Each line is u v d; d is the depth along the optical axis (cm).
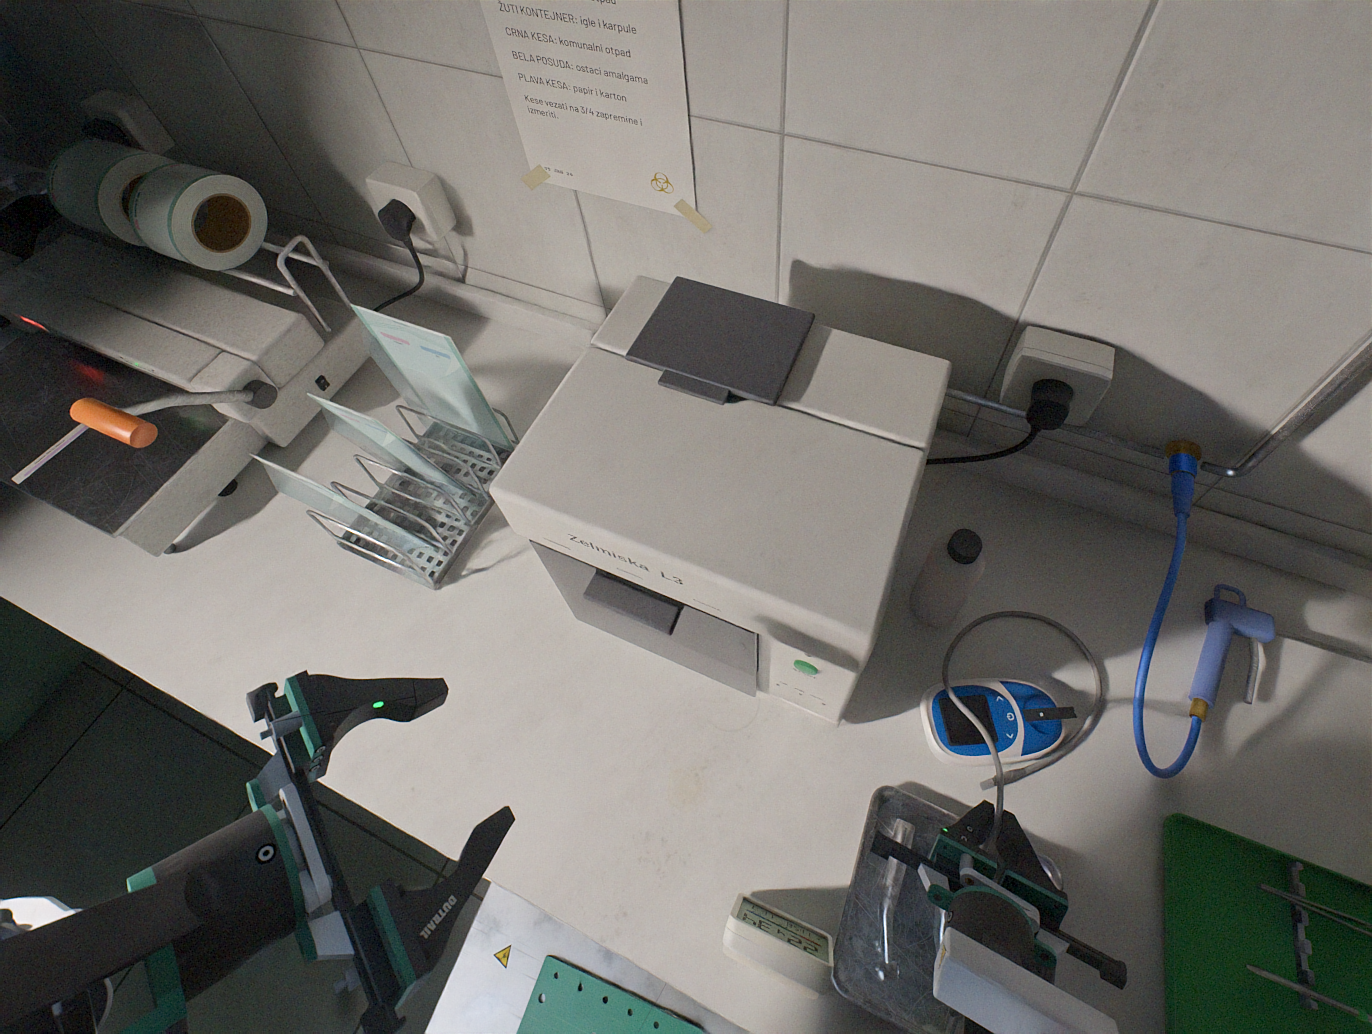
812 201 68.7
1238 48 45.6
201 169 88.6
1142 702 61.8
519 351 103.8
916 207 64.5
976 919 46.9
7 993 24.1
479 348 104.5
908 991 57.9
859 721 71.0
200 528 87.5
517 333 106.1
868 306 76.4
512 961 92.9
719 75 62.3
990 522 84.0
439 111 80.3
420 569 77.5
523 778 69.0
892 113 58.5
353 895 135.9
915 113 57.7
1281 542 76.0
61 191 89.5
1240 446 70.4
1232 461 72.3
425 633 78.2
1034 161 56.8
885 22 53.2
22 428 87.8
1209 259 57.1
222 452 87.7
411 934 31.7
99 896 137.3
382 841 141.3
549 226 88.1
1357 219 50.5
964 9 50.4
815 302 79.3
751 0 56.1
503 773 69.3
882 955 58.8
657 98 66.5
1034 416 68.7
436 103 79.5
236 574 83.5
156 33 90.6
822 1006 57.8
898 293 73.3
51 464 84.2
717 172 70.7
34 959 25.2
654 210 78.5
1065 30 48.8
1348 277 53.8
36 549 86.5
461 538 83.6
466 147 83.1
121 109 101.8
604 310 97.3
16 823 145.6
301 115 91.4
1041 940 48.6
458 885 34.6
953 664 74.1
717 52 60.7
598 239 86.2
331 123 90.1
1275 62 45.4
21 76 113.7
